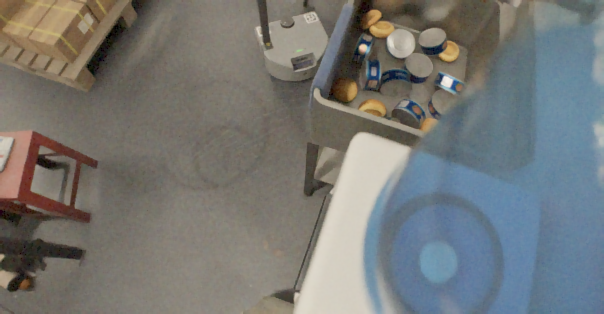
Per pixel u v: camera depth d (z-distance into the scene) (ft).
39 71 5.449
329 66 2.145
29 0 4.872
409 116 2.546
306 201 4.649
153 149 4.928
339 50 2.260
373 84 2.699
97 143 4.973
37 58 5.161
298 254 4.399
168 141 4.972
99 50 5.645
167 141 4.972
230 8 5.904
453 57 2.892
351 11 2.320
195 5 5.958
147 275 4.280
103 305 4.112
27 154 3.356
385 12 3.054
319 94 2.091
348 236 1.341
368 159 1.455
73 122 5.116
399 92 2.781
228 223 4.544
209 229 4.514
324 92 2.165
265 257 4.386
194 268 4.327
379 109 2.590
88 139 5.000
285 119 5.084
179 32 5.724
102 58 5.574
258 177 4.771
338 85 2.776
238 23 5.765
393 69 2.647
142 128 5.054
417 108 2.513
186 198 4.665
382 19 3.156
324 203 2.391
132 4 6.042
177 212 4.594
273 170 4.806
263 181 4.750
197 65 5.452
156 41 5.666
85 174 4.789
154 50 5.593
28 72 5.530
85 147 4.951
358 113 2.044
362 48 2.746
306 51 4.893
